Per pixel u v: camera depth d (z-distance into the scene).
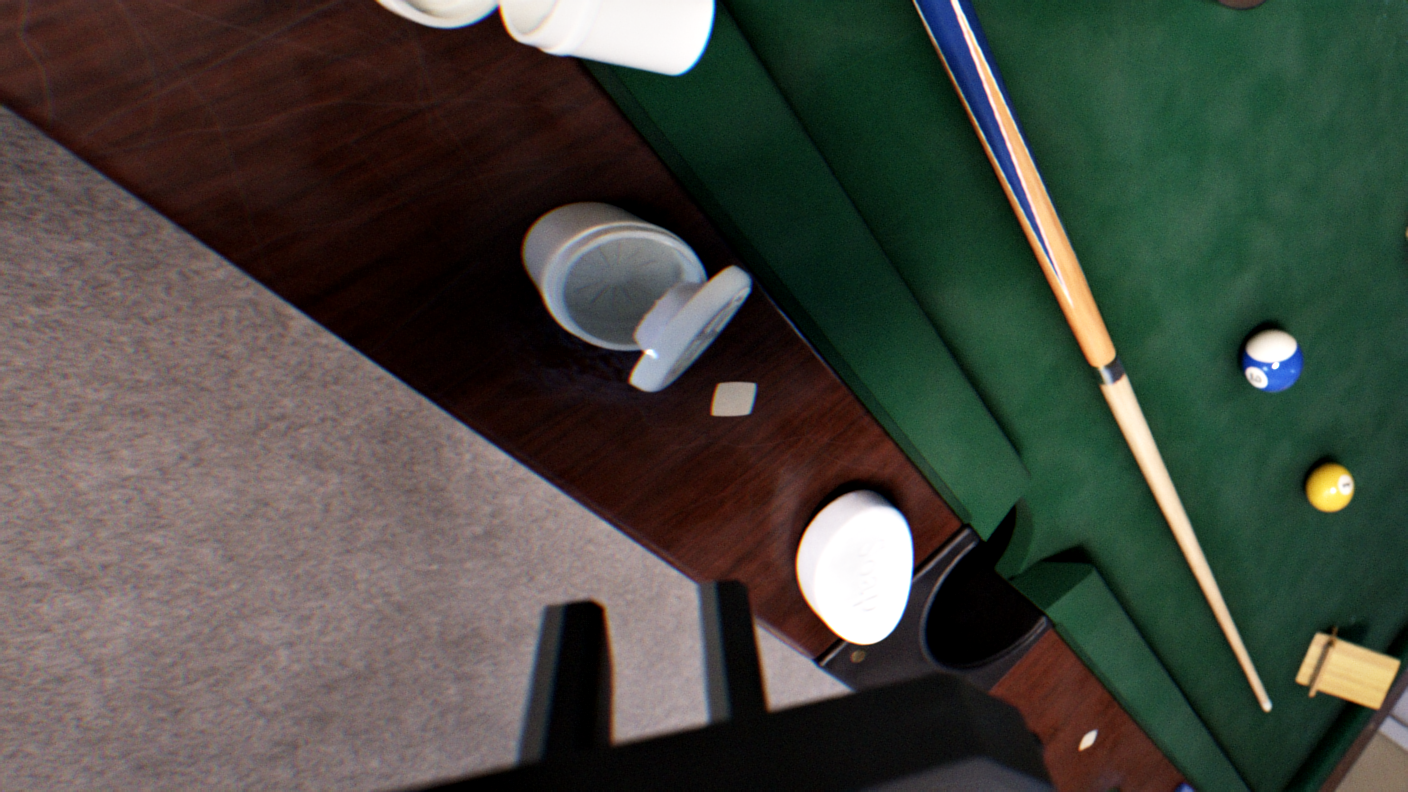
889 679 0.527
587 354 0.321
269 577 0.819
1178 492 0.793
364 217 0.254
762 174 0.348
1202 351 0.731
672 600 1.189
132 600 0.745
